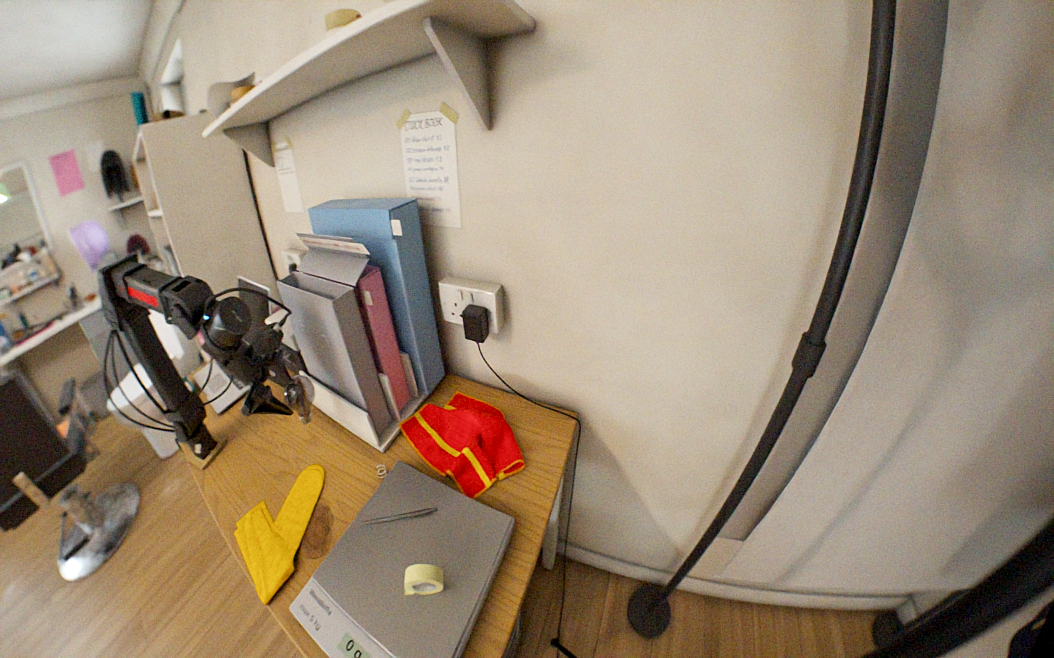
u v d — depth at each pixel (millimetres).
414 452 576
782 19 270
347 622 287
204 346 363
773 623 594
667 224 449
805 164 322
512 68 457
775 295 404
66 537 521
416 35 386
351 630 279
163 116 633
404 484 479
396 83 553
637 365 563
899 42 171
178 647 474
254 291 387
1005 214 107
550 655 684
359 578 337
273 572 330
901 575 274
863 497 284
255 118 679
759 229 385
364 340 541
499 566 391
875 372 237
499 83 475
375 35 351
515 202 547
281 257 1044
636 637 692
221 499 423
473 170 558
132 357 1420
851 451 278
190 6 810
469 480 521
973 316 151
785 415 346
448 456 568
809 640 503
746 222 392
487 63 470
